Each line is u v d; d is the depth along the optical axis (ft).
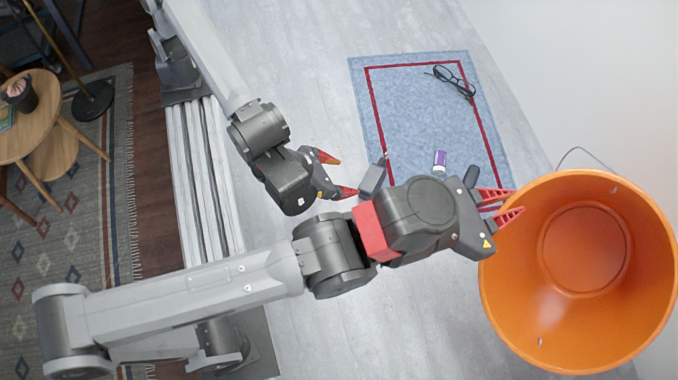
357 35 3.559
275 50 3.488
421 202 1.295
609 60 2.163
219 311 1.253
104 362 1.228
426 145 3.097
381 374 2.462
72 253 5.491
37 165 5.291
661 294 1.510
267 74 3.381
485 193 1.750
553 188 1.881
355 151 3.089
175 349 1.699
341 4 3.723
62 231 5.625
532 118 3.139
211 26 1.922
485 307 1.809
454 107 3.238
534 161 3.064
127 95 6.638
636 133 2.104
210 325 1.986
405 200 1.282
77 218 5.714
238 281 1.284
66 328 1.131
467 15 3.661
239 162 3.052
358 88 3.305
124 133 6.311
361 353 2.516
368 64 3.407
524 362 2.470
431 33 3.580
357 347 2.531
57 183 5.950
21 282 5.277
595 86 2.350
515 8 2.927
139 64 6.915
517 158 3.073
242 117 1.887
